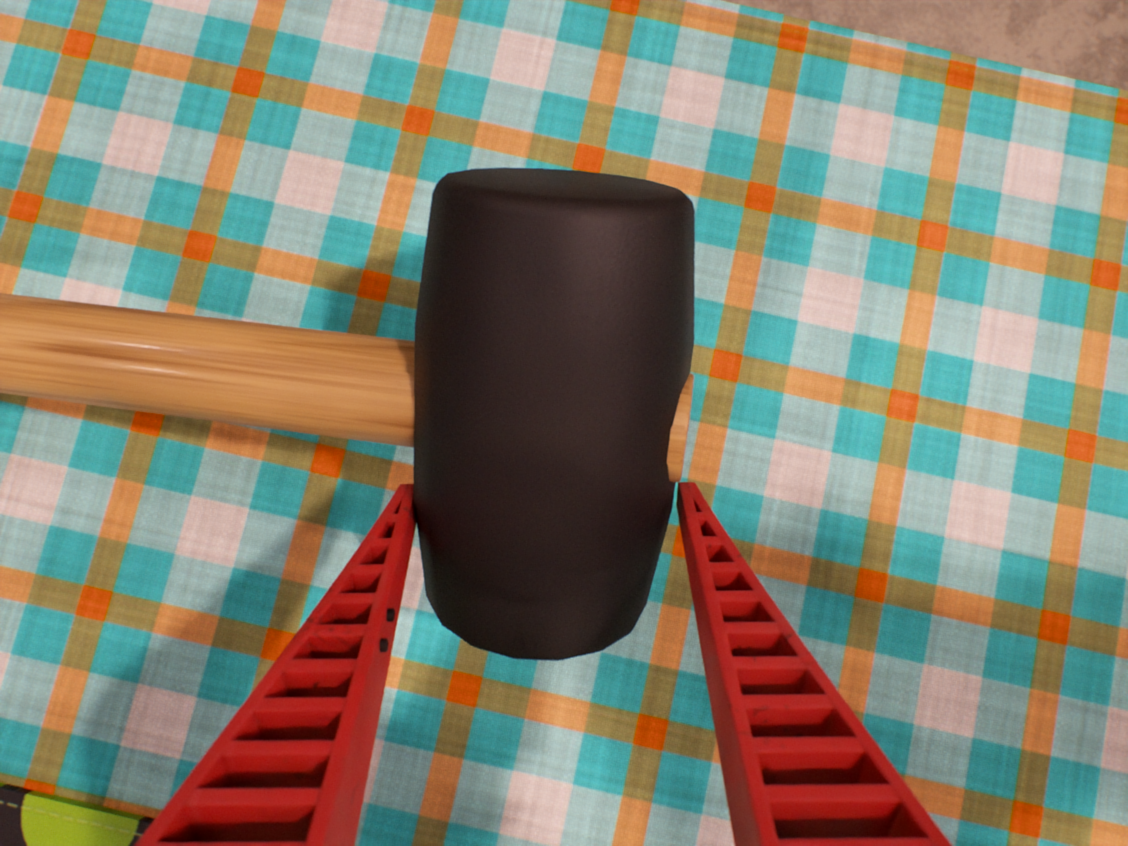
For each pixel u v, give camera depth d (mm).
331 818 128
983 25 1069
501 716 257
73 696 256
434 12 287
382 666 165
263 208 277
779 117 284
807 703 146
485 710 258
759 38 288
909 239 280
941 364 274
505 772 255
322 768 139
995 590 265
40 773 253
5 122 279
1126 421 273
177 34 284
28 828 247
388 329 272
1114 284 279
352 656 164
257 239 275
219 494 265
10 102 280
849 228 280
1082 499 269
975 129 285
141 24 284
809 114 285
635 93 284
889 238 280
